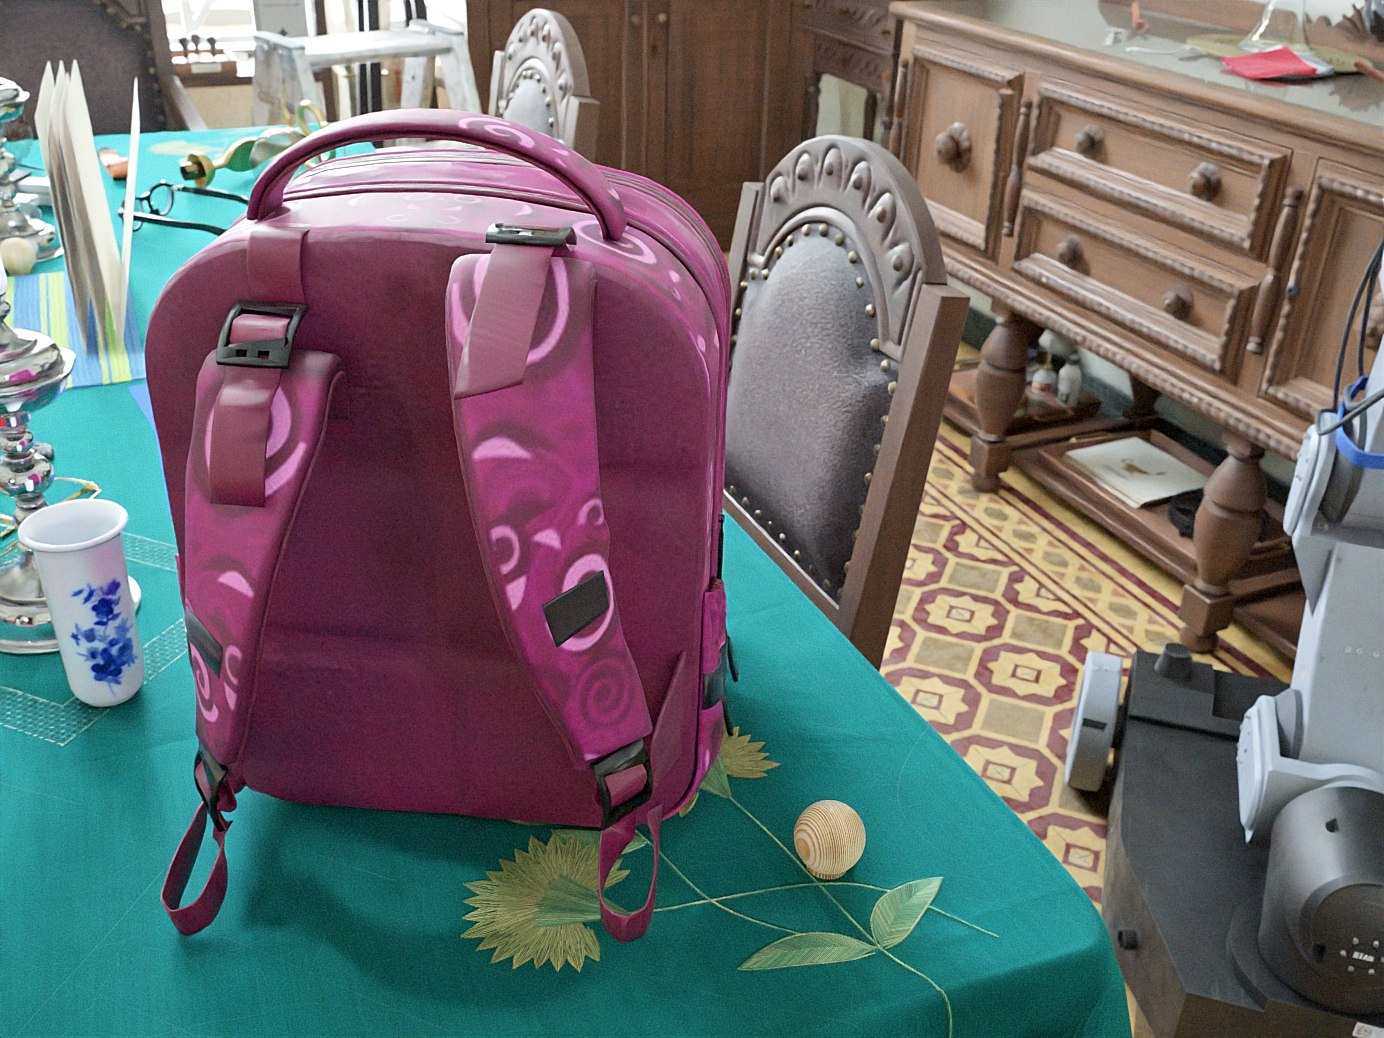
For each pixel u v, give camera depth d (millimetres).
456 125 616
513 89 2052
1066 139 2359
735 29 3890
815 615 979
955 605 2407
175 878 697
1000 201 2543
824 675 913
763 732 857
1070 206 2370
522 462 558
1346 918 1325
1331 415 1551
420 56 3050
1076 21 2570
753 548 1062
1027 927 713
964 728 2089
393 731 737
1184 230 2130
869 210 1243
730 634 955
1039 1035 720
